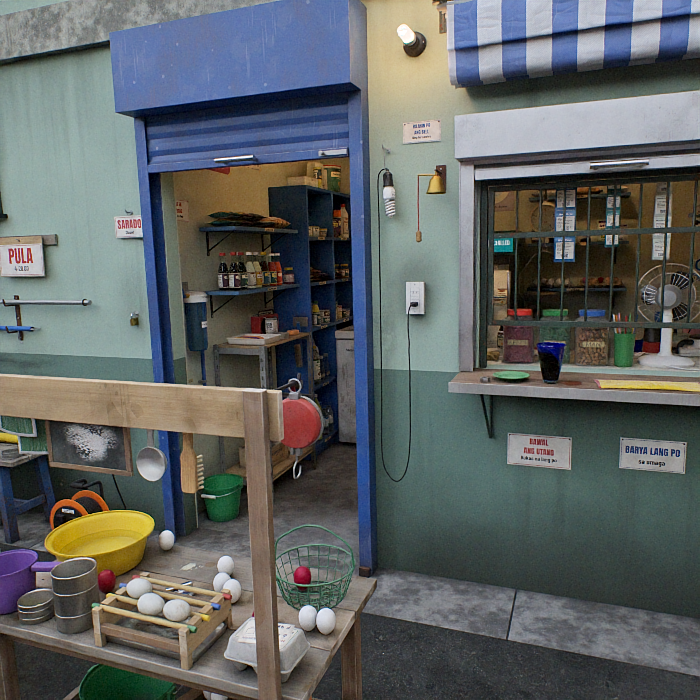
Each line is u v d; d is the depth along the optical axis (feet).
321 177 13.983
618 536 7.695
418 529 8.636
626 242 12.769
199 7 8.395
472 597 8.098
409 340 7.801
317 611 4.734
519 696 6.286
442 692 6.371
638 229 7.108
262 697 3.804
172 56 8.102
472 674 6.630
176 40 8.045
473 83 7.236
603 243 12.925
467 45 6.819
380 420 8.582
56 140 9.790
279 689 3.800
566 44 6.532
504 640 7.193
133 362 9.939
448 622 7.566
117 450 4.216
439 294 8.014
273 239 13.136
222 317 11.511
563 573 8.012
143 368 9.887
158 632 4.509
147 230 9.113
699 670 6.598
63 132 9.718
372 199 8.131
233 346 11.050
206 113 8.529
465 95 7.520
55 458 4.432
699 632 7.246
